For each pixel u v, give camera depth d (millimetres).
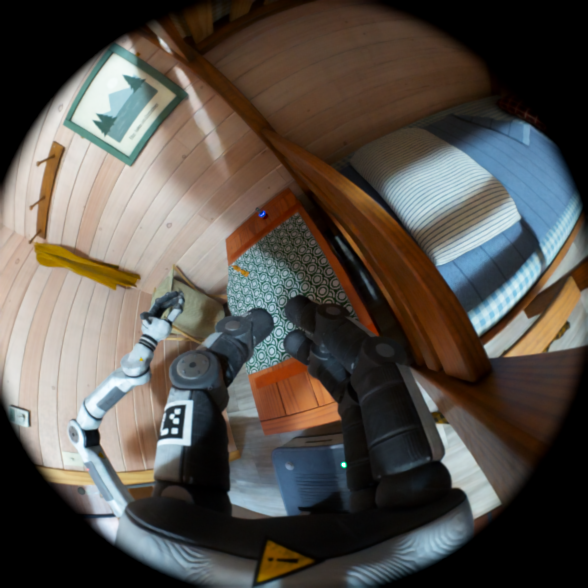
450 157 331
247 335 111
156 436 708
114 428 527
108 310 853
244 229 959
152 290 1209
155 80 264
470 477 302
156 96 327
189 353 85
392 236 174
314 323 113
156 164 584
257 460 969
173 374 71
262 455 968
